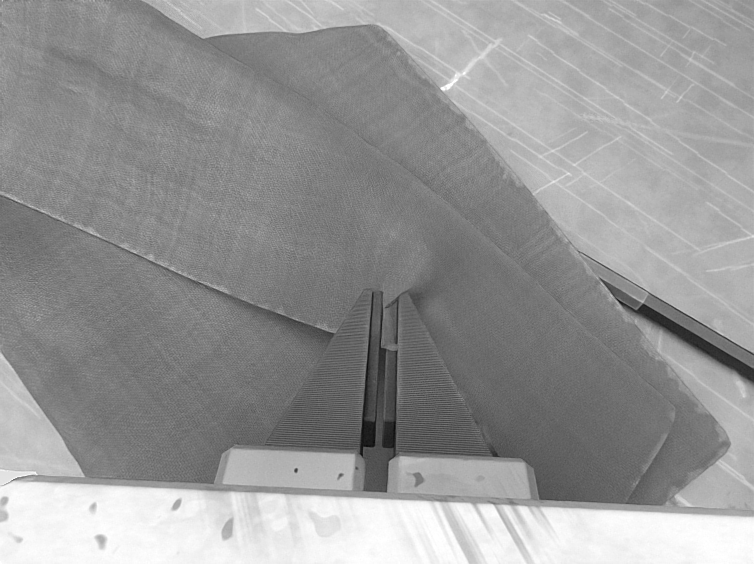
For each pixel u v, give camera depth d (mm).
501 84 164
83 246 151
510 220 147
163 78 145
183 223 147
